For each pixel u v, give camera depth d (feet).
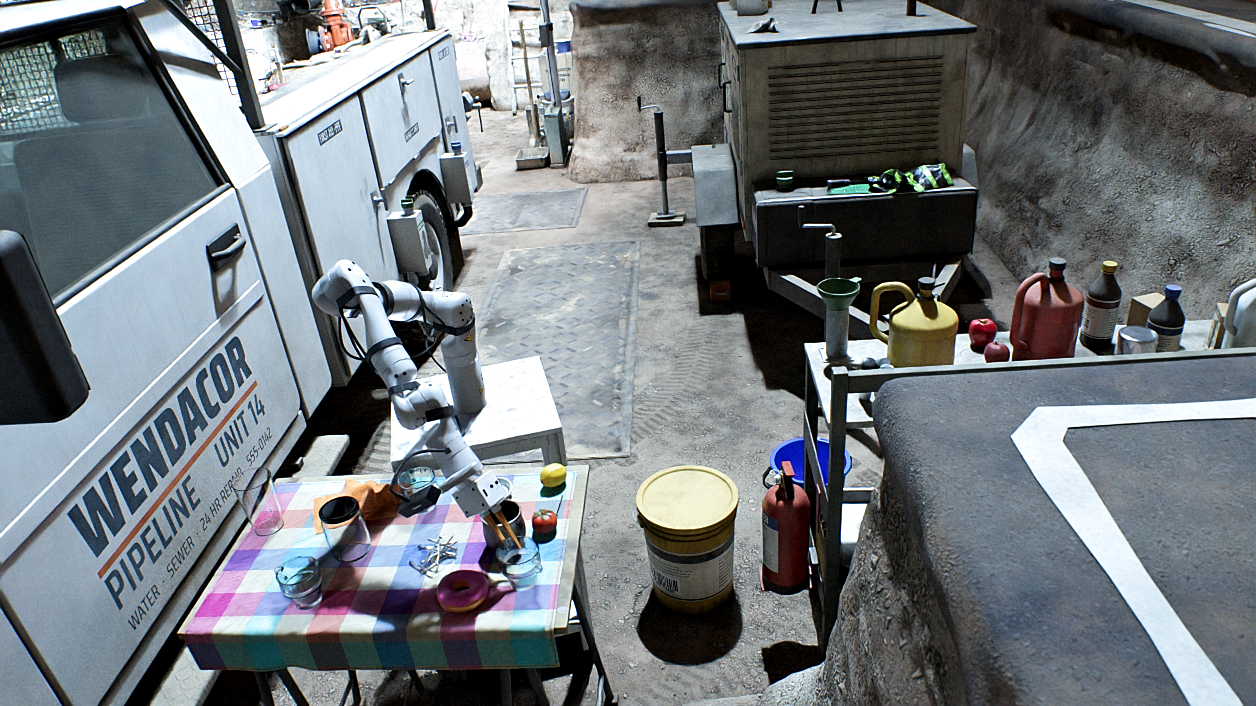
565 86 28.154
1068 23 15.718
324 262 9.843
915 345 7.028
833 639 4.823
